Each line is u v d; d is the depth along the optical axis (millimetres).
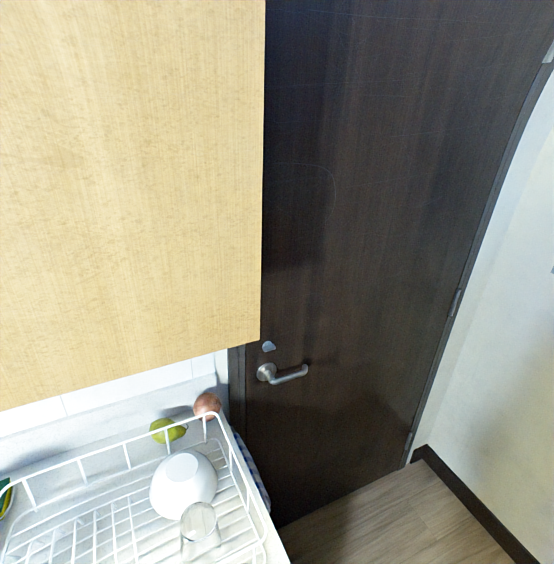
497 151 1106
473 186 1135
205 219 466
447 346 1557
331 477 1641
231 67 398
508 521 1615
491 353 1498
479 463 1668
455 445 1770
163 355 539
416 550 1623
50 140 361
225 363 1058
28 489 784
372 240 1060
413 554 1610
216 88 401
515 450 1498
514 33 934
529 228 1275
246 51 397
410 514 1741
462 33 870
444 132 985
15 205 374
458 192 1119
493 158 1113
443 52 871
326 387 1306
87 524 786
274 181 838
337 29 742
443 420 1806
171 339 531
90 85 354
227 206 471
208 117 412
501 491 1603
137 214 428
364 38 774
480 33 891
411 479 1885
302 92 771
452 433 1772
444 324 1442
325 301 1097
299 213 908
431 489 1846
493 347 1485
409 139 946
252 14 384
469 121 1004
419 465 1952
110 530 790
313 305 1083
